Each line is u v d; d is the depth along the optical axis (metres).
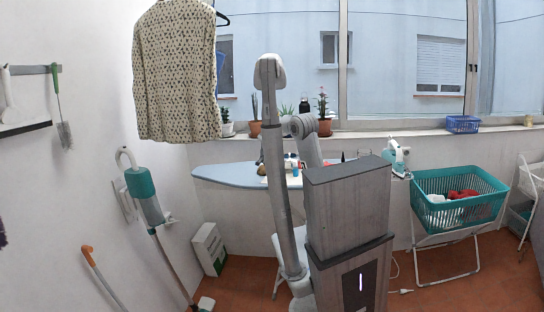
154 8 0.625
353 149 1.401
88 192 0.449
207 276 1.156
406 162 1.474
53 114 0.323
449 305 1.072
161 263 0.785
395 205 1.532
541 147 1.668
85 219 0.405
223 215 1.360
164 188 0.966
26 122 0.214
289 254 0.570
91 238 0.408
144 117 0.699
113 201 0.576
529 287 1.062
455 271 1.356
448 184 1.529
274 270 1.352
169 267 0.736
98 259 0.407
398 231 1.587
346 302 0.561
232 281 1.174
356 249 0.553
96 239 0.430
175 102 0.717
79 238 0.353
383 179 0.569
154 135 0.728
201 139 0.761
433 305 1.089
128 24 0.671
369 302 0.626
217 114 0.760
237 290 1.110
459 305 1.059
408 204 1.547
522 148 1.626
